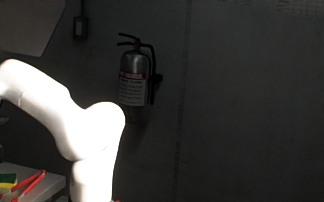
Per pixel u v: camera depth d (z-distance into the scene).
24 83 1.541
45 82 1.549
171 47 3.041
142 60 2.965
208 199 3.216
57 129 1.483
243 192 3.118
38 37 2.004
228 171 3.117
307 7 2.707
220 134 3.073
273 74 2.866
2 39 2.068
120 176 3.406
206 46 2.963
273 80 2.875
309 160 2.920
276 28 2.795
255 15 2.817
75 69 3.317
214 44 2.942
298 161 2.944
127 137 3.309
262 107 2.938
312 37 2.740
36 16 1.983
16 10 2.008
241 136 3.029
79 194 1.572
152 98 3.058
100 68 3.249
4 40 2.066
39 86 1.539
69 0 3.202
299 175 2.964
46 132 3.530
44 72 3.408
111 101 3.283
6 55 3.482
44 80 1.553
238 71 2.933
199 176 3.197
